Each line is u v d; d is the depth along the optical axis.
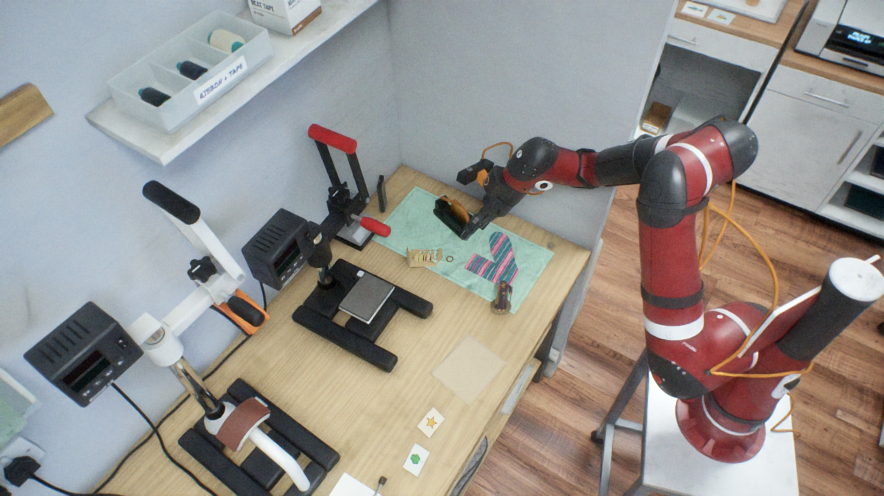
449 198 1.800
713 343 1.121
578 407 2.246
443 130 1.687
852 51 2.223
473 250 1.676
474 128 1.609
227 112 0.934
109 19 0.891
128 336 0.929
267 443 1.145
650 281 1.050
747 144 0.995
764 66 2.384
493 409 1.391
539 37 1.293
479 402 1.402
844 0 2.297
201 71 0.936
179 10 0.985
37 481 1.103
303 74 1.321
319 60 1.347
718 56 2.460
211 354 1.480
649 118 3.088
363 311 1.421
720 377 1.127
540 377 2.262
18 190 0.885
